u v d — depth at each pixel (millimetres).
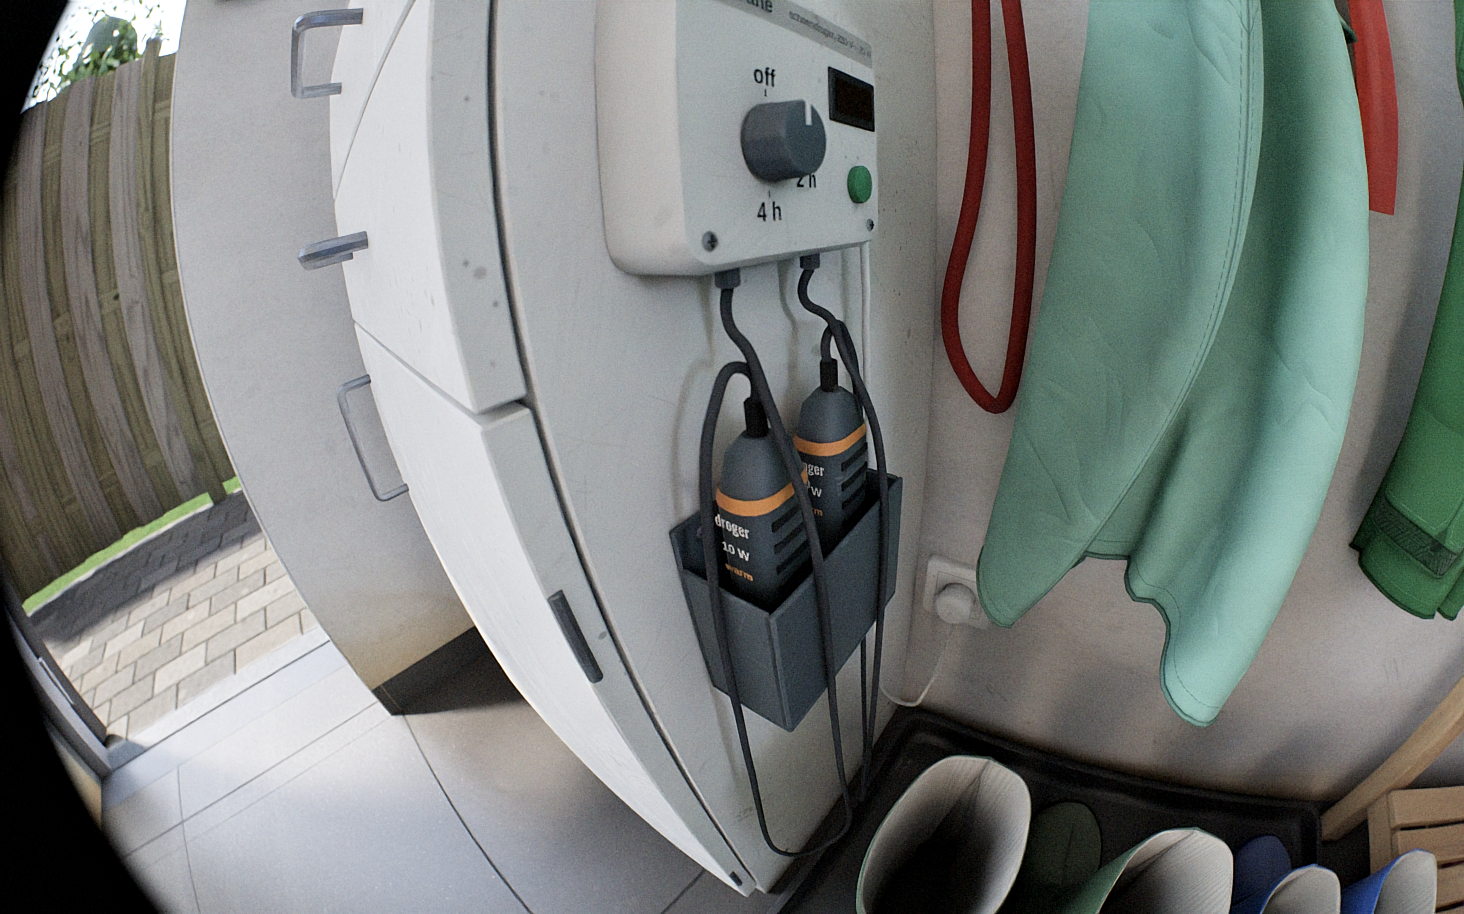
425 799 368
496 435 118
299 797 260
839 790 471
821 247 179
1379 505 205
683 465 184
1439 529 141
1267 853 231
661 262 129
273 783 249
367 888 201
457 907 242
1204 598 208
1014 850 186
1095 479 243
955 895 261
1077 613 426
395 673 495
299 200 336
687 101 111
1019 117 292
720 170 127
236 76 199
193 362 764
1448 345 139
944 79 336
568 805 430
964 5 302
